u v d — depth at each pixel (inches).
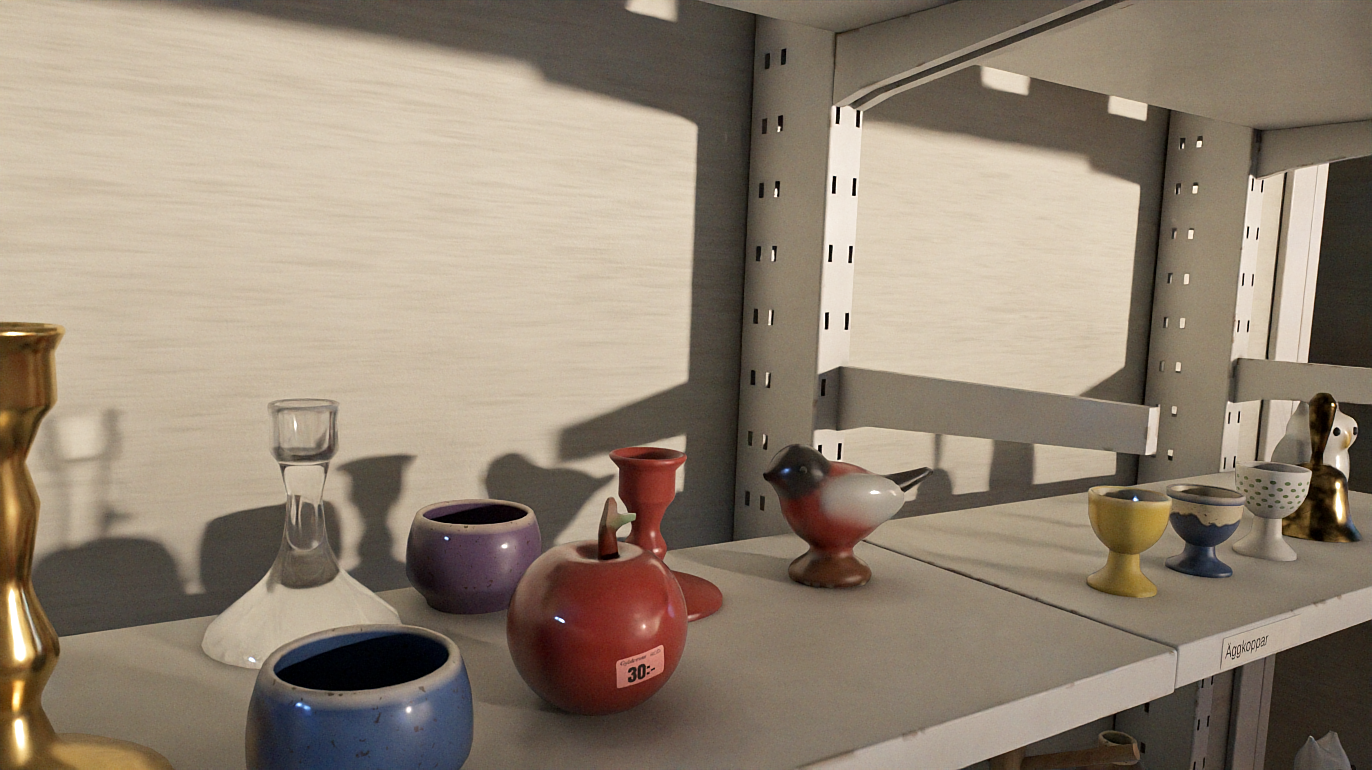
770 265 30.51
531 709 16.48
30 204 21.09
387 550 26.30
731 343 31.83
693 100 30.00
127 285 22.26
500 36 26.41
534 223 27.57
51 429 21.77
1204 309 42.55
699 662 18.80
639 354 29.96
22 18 20.65
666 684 17.72
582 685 15.39
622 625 15.37
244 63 23.07
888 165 34.76
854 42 27.22
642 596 15.69
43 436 21.70
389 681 14.78
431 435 26.61
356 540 25.80
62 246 21.49
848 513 23.29
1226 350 41.82
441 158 25.90
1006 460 40.23
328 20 23.98
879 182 34.61
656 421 30.57
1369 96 33.38
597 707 15.74
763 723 16.30
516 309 27.56
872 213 34.60
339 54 24.21
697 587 22.26
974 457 39.11
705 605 21.52
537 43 27.02
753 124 31.02
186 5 22.28
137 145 22.06
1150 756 45.25
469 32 25.94
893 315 35.73
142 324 22.51
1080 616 22.36
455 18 25.69
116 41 21.62
